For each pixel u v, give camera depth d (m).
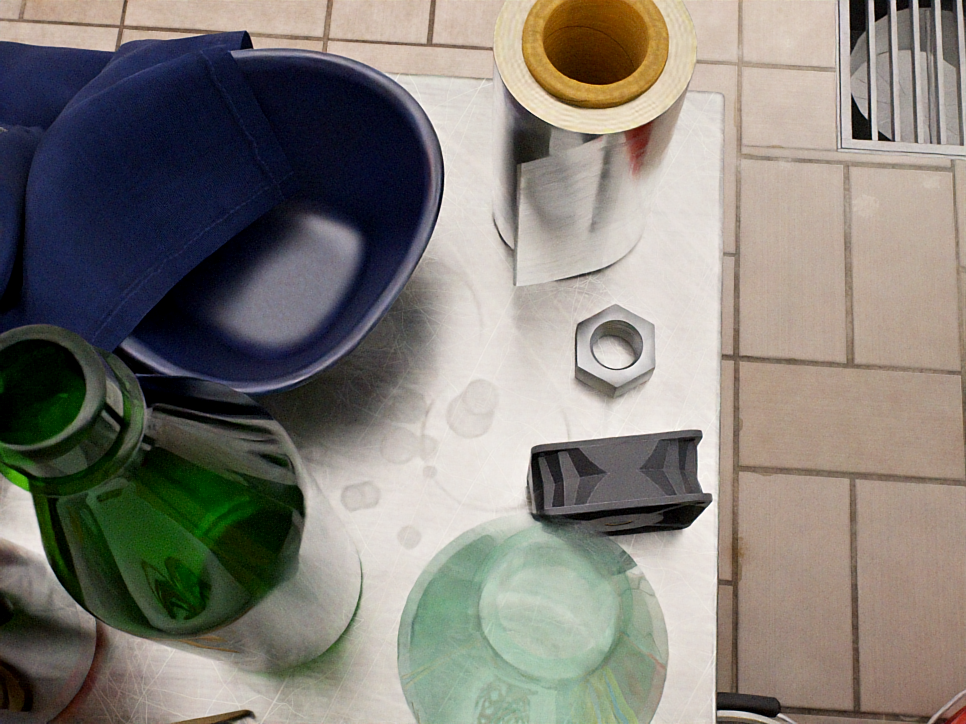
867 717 1.275
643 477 0.422
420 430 0.490
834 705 1.277
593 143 0.393
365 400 0.493
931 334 1.396
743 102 1.484
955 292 1.411
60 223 0.430
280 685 0.461
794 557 1.322
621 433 0.489
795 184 1.452
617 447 0.425
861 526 1.332
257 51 0.454
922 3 1.587
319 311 0.498
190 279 0.502
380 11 1.523
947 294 1.411
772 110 1.481
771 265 1.422
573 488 0.424
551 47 0.424
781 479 1.347
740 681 1.284
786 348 1.392
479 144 0.527
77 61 0.531
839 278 1.417
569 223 0.450
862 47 1.579
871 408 1.371
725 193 1.449
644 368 0.480
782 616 1.304
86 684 0.461
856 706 1.278
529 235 0.450
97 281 0.427
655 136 0.407
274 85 0.463
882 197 1.447
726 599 1.309
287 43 1.510
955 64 1.614
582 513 0.436
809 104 1.483
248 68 0.455
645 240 0.513
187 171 0.467
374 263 0.492
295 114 0.474
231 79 0.456
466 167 0.524
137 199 0.459
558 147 0.404
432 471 0.485
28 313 0.433
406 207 0.464
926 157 1.462
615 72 0.443
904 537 1.328
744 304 1.408
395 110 0.452
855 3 1.597
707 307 0.504
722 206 0.519
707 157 0.525
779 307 1.406
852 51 1.543
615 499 0.420
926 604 1.307
